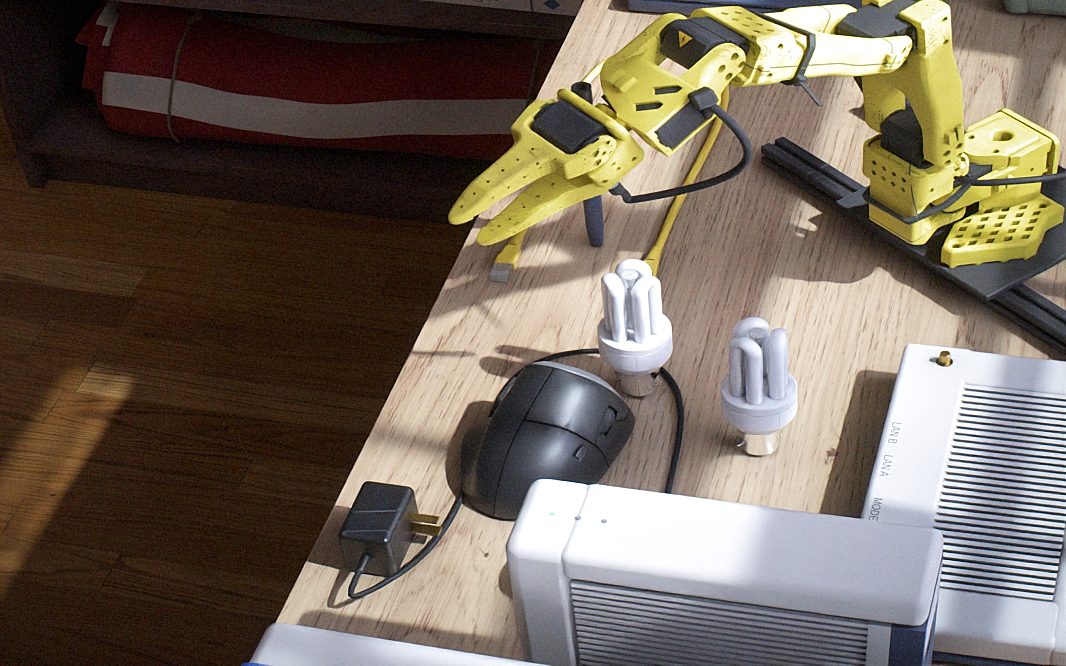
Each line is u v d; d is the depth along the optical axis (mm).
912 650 1019
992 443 1281
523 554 1045
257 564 2215
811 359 1405
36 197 2746
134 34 2641
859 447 1337
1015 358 1337
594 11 1749
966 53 1660
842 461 1329
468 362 1431
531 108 1183
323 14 2420
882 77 1339
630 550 1036
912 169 1368
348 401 2400
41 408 2431
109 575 2218
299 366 2453
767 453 1334
